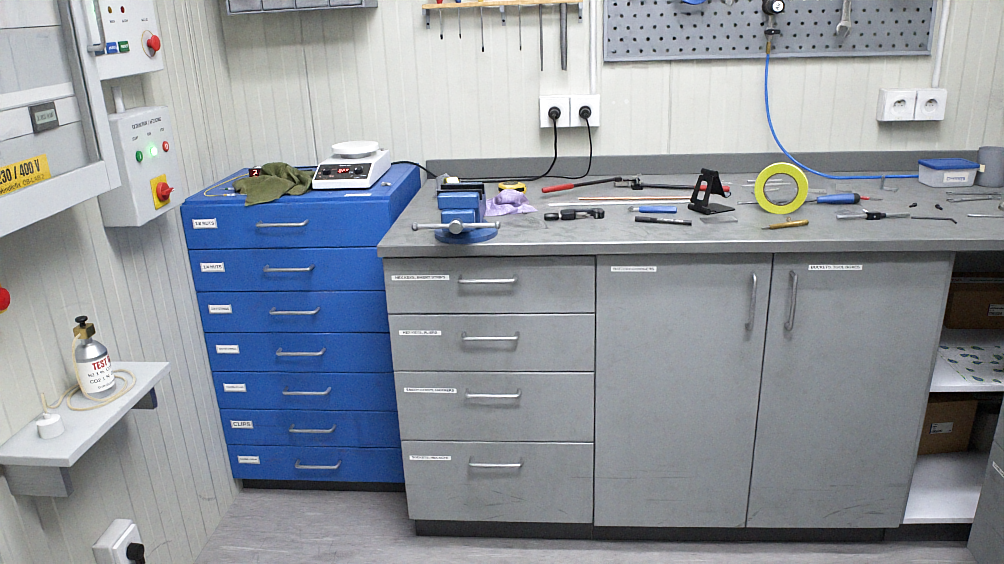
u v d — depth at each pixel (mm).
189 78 2031
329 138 2330
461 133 2290
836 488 1859
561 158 2273
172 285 1940
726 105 2193
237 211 1963
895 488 1845
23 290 1385
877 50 2083
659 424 1834
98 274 1622
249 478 2271
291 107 2305
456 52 2205
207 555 2052
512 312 1761
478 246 1678
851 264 1650
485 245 1676
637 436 1852
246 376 2141
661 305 1723
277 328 2077
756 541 2017
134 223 1630
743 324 1723
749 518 1911
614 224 1778
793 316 1667
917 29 2053
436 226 1588
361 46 2222
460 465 1926
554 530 2058
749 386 1778
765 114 2193
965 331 2055
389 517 2186
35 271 1419
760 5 2069
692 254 1674
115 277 1686
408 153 2326
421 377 1843
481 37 2148
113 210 1623
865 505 1870
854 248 1606
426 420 1886
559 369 1804
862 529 1976
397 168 2264
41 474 1316
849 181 2098
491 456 1908
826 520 1895
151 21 1701
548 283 1727
